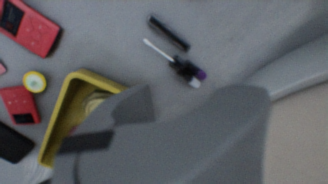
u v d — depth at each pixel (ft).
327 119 0.716
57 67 0.850
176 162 0.199
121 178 0.201
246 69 0.892
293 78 0.778
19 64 0.833
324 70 0.749
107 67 0.859
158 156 0.214
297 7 0.775
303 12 0.787
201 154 0.199
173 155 0.209
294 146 0.709
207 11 0.741
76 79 0.866
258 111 0.246
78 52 0.815
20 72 0.855
